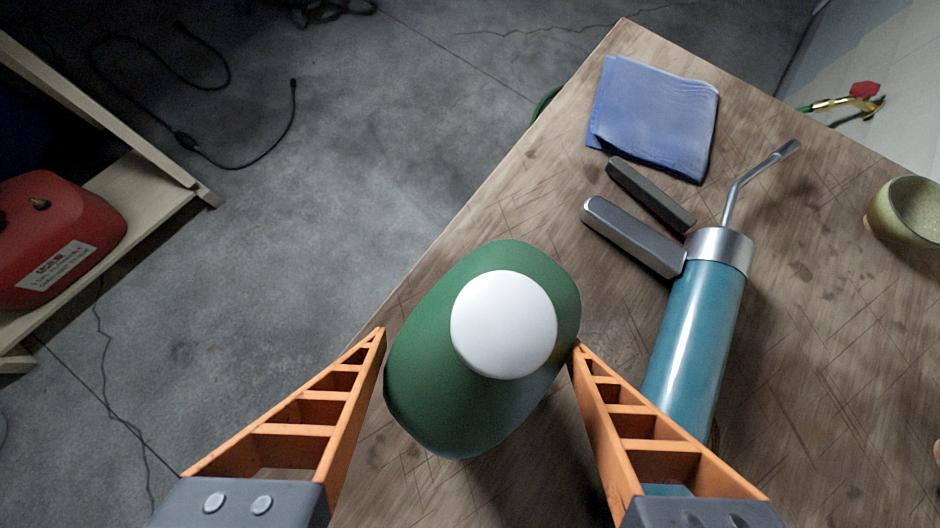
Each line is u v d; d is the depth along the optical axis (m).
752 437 0.320
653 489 0.252
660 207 0.369
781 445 0.319
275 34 1.575
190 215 1.249
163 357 1.083
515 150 0.411
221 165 1.312
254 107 1.430
